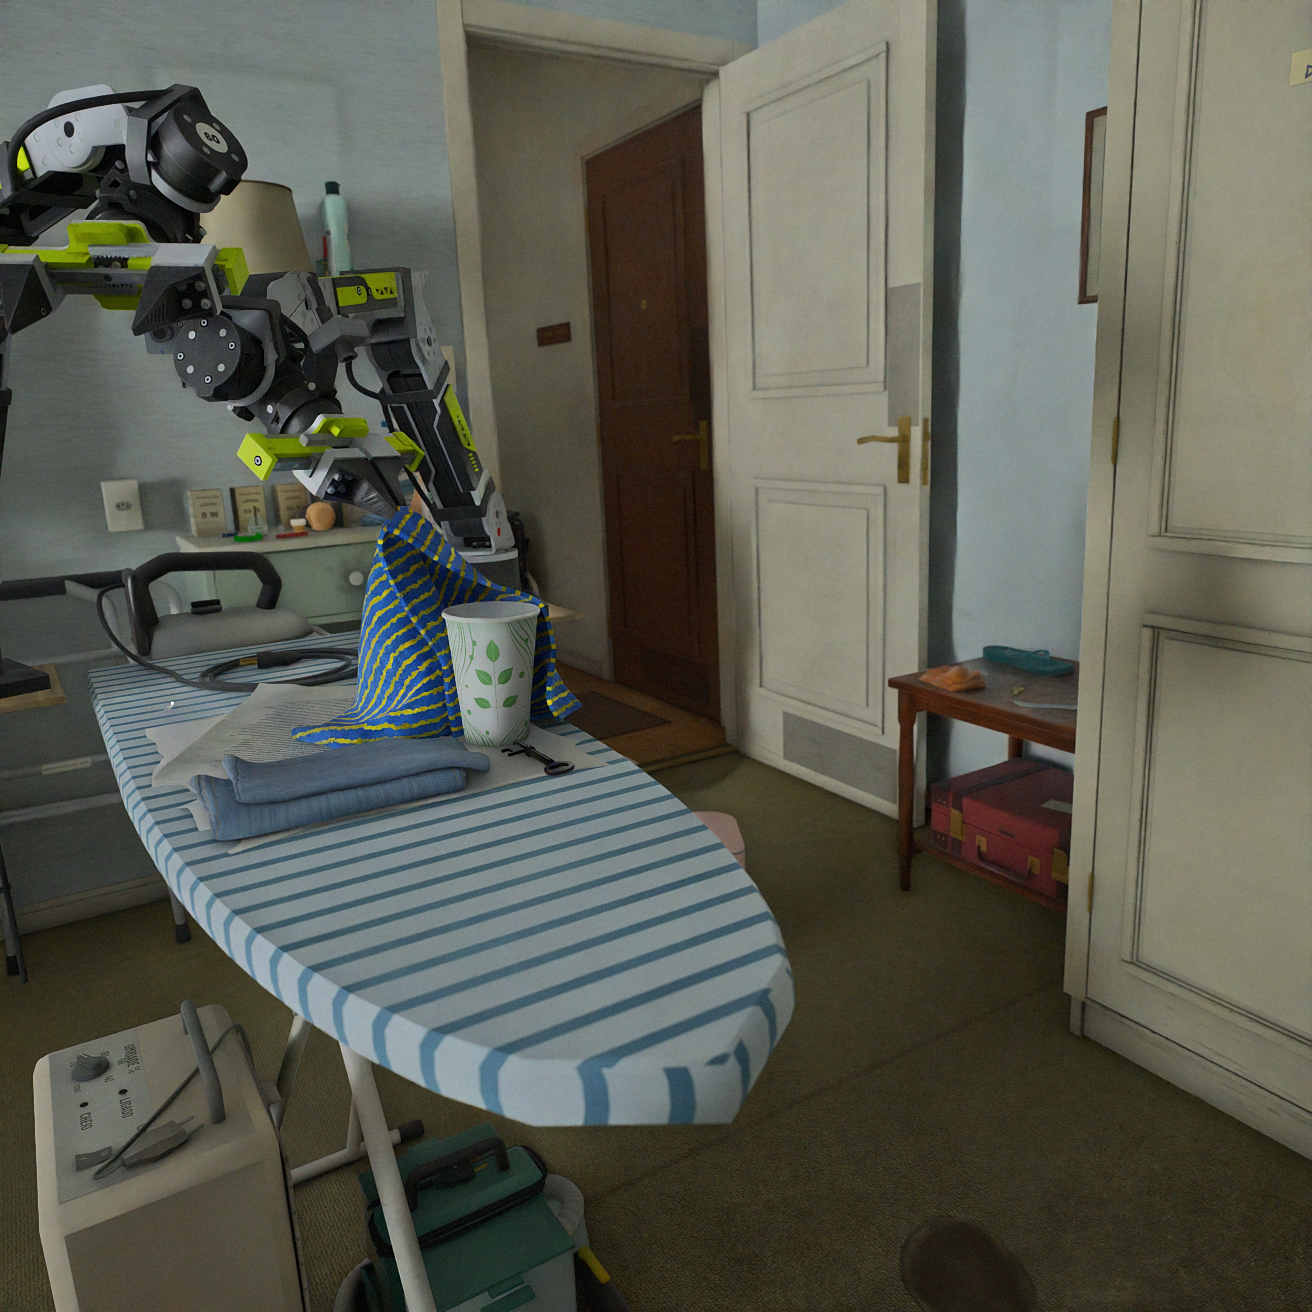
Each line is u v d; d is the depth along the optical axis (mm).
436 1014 476
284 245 2243
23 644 2360
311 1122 1745
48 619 2377
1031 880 2196
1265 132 1352
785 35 2759
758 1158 1613
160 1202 929
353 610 2377
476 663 831
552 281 4415
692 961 512
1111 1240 1426
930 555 2811
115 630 2198
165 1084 1062
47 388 2300
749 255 3017
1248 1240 1416
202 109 802
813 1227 1473
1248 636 1466
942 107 2546
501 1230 1224
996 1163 1579
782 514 3077
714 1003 475
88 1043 1140
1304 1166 1544
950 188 2563
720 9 2995
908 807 2412
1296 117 1318
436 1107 1768
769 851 2720
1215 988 1604
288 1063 1196
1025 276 2419
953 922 2309
